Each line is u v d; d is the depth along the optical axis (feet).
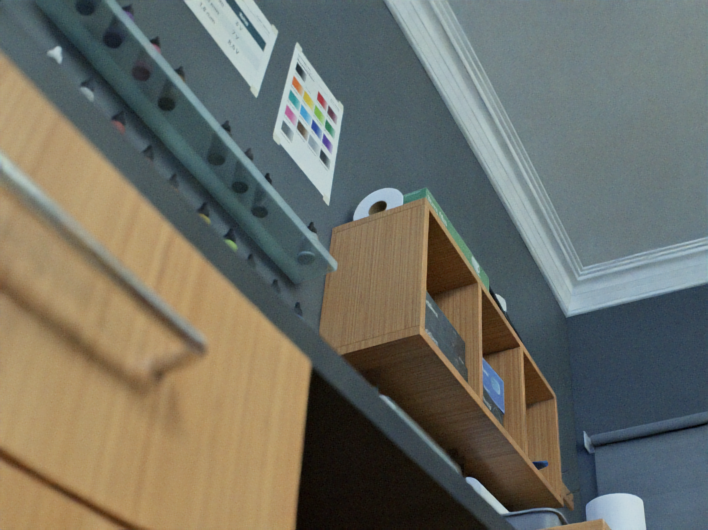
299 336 1.655
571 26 7.832
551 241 10.627
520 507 6.555
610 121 8.977
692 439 9.820
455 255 5.406
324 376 1.725
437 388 4.963
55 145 1.028
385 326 4.594
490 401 5.687
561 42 8.014
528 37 7.958
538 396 7.002
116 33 3.065
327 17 5.747
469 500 2.369
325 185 5.234
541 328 9.998
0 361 0.887
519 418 6.032
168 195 1.310
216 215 3.986
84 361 1.035
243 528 1.313
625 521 5.009
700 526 9.242
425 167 7.194
